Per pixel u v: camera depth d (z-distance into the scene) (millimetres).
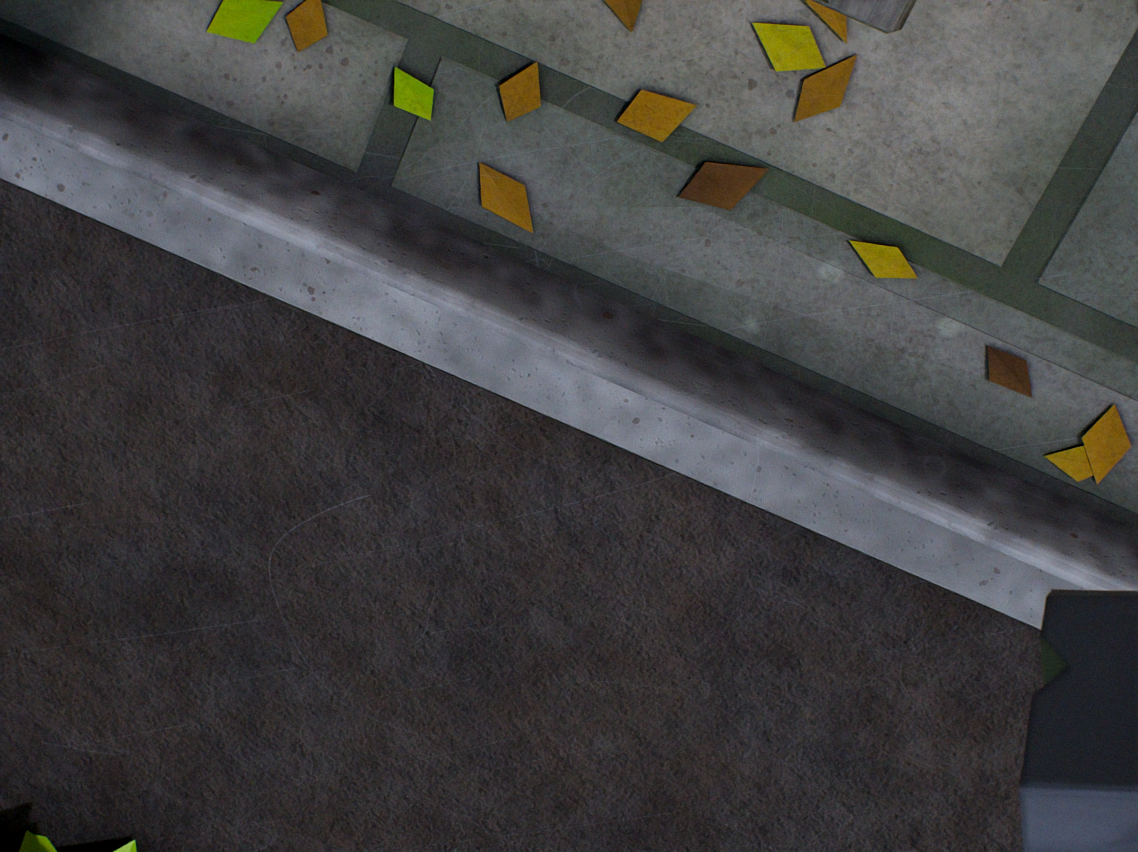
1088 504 1484
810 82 1368
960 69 1350
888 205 1403
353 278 1434
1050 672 150
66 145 1422
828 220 1416
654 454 1460
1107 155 1362
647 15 1368
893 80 1361
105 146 1424
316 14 1403
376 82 1421
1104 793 140
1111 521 1485
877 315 1442
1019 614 1472
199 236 1438
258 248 1435
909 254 1418
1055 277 1407
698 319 1466
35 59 1448
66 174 1433
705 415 1442
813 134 1388
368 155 1450
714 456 1453
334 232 1433
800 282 1440
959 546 1454
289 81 1432
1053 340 1429
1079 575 1453
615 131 1411
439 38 1401
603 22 1375
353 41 1410
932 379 1457
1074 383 1441
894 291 1432
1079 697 146
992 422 1465
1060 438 1462
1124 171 1364
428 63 1411
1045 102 1351
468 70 1407
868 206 1405
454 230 1466
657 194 1427
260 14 1410
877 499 1447
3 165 1438
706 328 1469
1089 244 1391
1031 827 143
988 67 1347
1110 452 1458
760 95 1381
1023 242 1400
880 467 1451
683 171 1416
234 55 1429
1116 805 141
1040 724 145
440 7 1389
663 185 1423
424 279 1434
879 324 1445
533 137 1422
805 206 1414
